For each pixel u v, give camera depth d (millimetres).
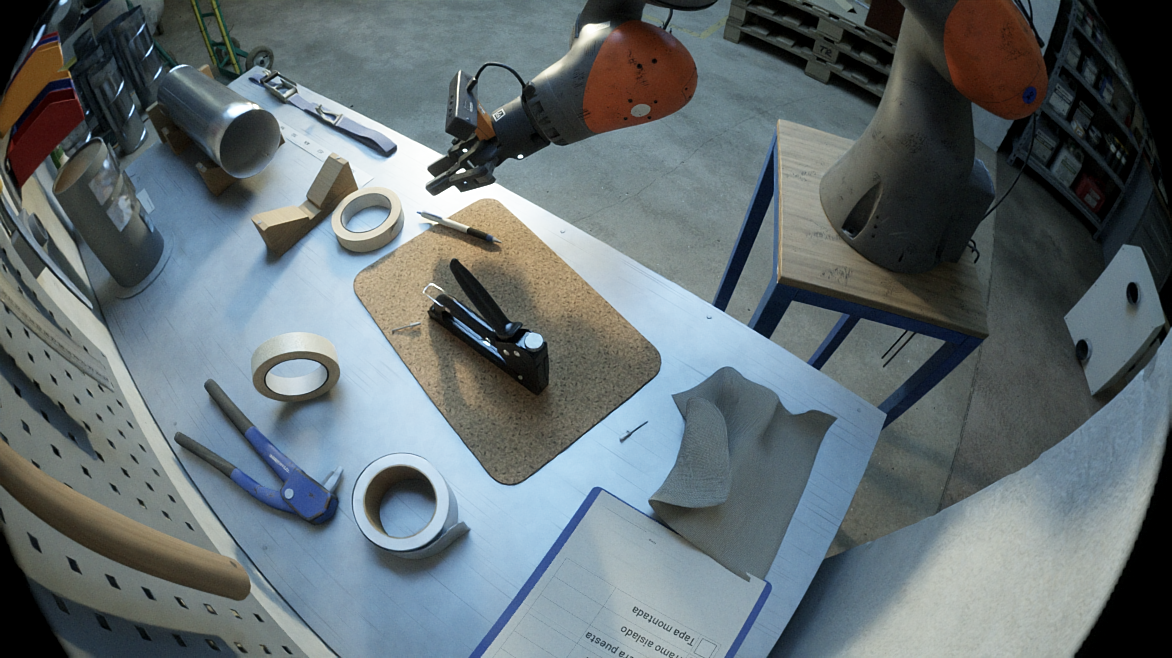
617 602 494
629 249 1910
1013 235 2060
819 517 542
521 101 640
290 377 629
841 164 734
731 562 514
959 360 712
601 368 642
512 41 2727
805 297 710
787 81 2598
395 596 492
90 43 1041
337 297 697
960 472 1431
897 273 698
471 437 592
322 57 2722
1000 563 253
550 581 506
